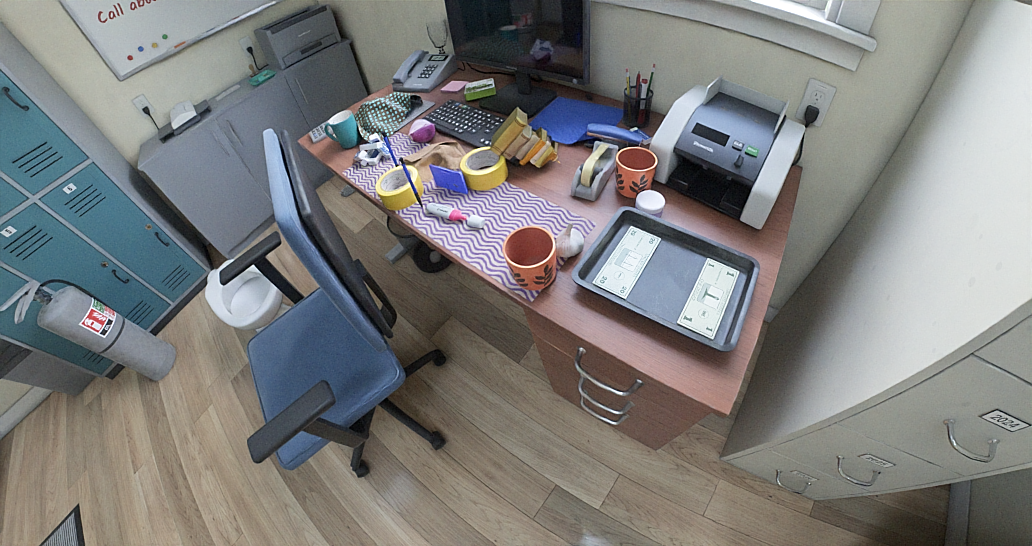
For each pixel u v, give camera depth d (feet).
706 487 3.121
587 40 2.627
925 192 1.600
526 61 3.026
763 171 2.132
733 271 2.069
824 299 2.748
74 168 1.947
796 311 3.455
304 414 1.540
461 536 2.673
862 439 1.639
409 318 4.356
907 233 1.685
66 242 1.998
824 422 1.731
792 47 2.254
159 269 3.366
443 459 3.206
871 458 1.715
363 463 2.949
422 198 2.461
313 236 1.545
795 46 2.236
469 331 4.303
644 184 2.389
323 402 1.614
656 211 2.316
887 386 1.271
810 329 2.759
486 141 2.875
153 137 3.342
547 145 2.545
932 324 1.138
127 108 2.845
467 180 2.492
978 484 2.327
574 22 2.535
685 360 1.726
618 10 2.831
